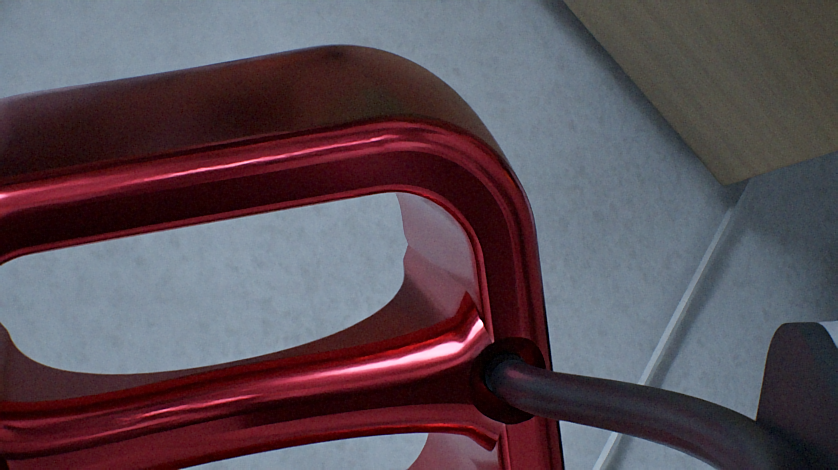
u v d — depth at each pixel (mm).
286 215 514
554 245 583
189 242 489
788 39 544
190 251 489
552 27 606
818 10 528
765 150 589
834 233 686
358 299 524
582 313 584
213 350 486
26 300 452
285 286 508
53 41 475
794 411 89
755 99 572
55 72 473
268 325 500
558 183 591
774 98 567
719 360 624
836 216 690
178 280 484
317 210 521
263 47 522
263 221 508
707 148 603
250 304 498
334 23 542
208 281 491
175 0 505
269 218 509
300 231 516
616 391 114
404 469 520
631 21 573
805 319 662
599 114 612
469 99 573
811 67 548
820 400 84
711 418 98
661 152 629
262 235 506
